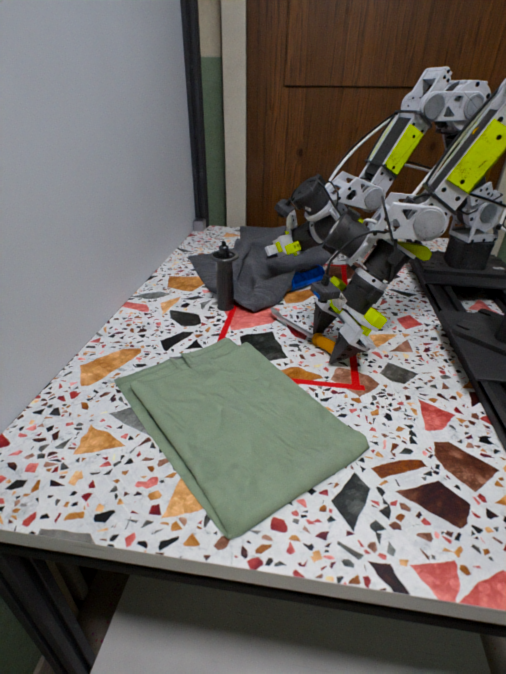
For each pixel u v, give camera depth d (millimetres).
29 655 860
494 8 1157
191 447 516
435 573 398
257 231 1362
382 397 628
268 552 415
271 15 1236
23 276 570
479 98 731
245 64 1301
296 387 627
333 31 1232
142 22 861
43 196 596
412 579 393
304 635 827
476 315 746
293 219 890
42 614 595
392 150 761
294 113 1373
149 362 705
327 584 394
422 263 974
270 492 458
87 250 728
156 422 557
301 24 1233
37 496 470
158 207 1044
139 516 449
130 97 838
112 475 497
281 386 632
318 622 847
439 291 874
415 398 627
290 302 911
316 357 722
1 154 510
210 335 784
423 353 736
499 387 588
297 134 1407
